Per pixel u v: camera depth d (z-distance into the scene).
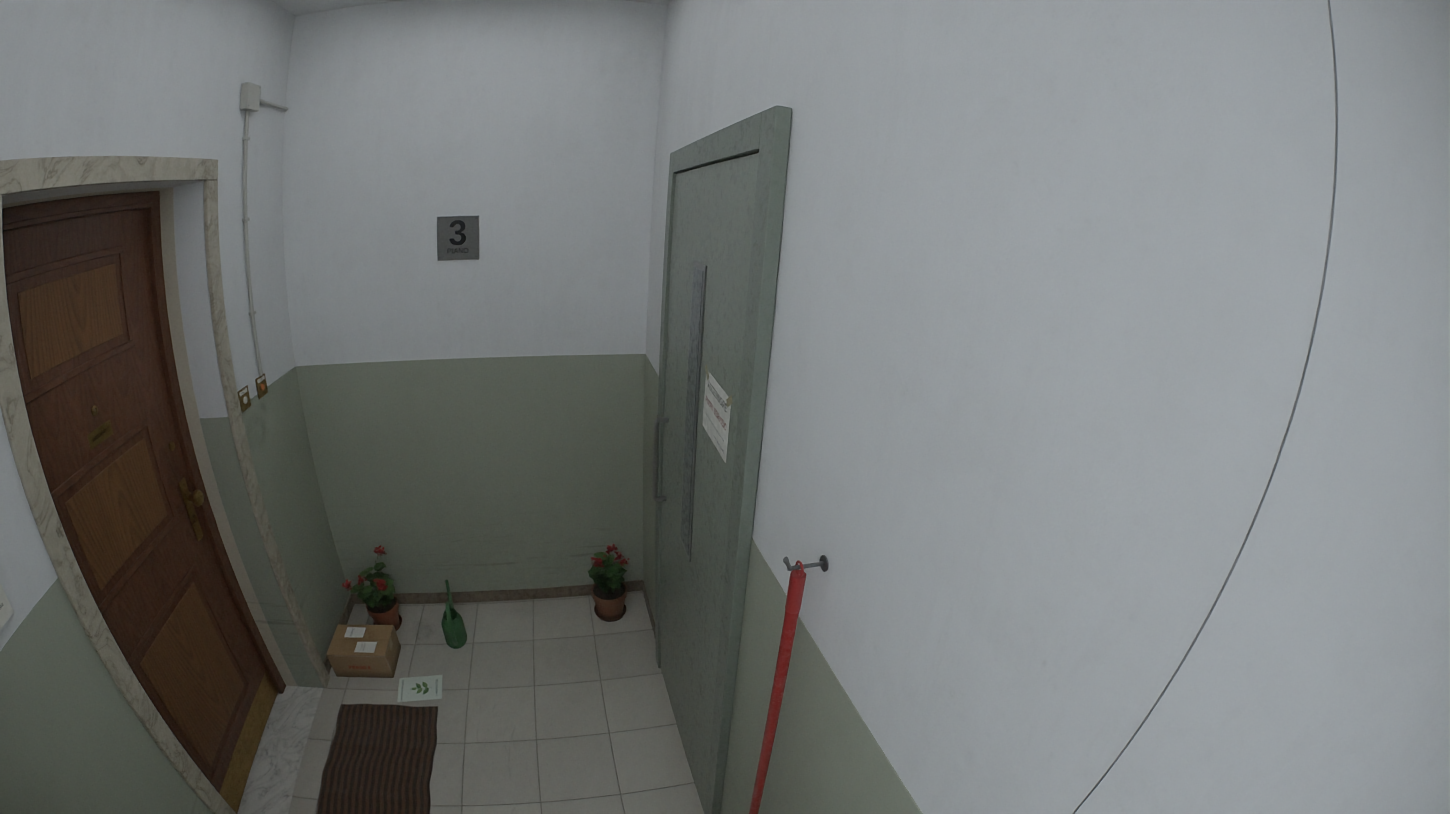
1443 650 0.092
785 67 0.853
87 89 0.484
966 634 0.496
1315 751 0.155
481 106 1.838
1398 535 0.135
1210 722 0.235
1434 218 0.103
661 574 2.127
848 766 0.717
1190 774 0.239
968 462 0.500
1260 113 0.196
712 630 1.383
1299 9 0.143
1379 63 0.107
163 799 0.636
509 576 2.597
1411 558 0.125
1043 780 0.373
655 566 2.201
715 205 1.217
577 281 2.219
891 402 0.627
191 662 1.147
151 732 0.686
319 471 2.106
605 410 2.455
